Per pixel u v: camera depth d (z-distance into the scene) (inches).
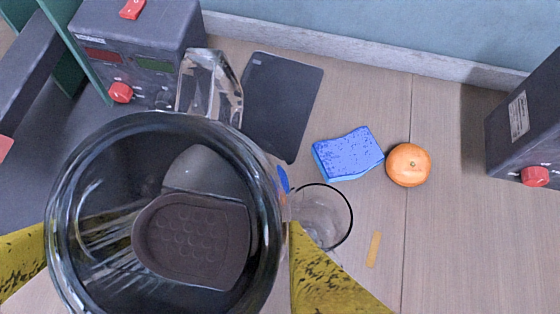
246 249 5.13
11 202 19.95
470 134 25.03
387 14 23.60
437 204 22.61
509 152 18.40
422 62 25.87
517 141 17.90
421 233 21.74
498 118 20.12
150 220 5.26
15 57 16.85
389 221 21.95
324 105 25.39
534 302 20.33
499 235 21.95
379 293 20.09
